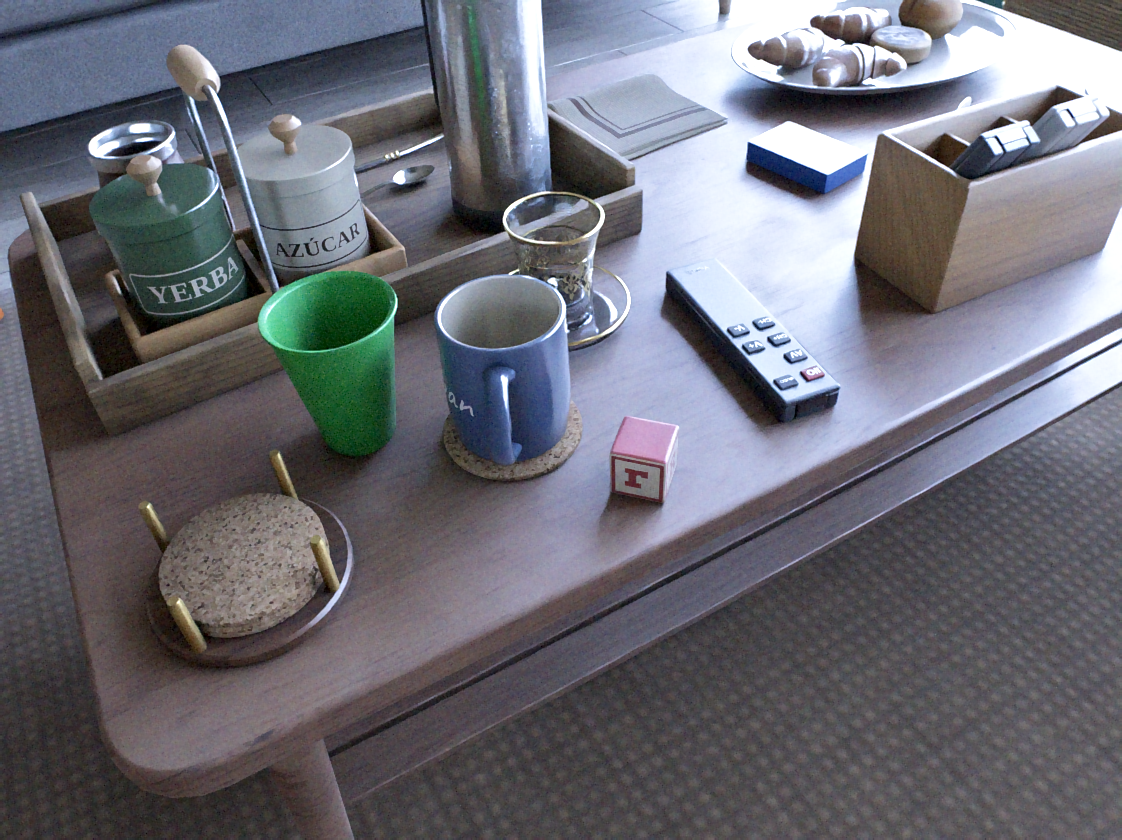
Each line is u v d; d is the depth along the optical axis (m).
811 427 0.602
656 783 0.856
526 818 0.838
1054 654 0.934
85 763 0.896
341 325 0.597
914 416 0.608
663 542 0.539
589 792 0.853
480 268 0.719
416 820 0.841
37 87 1.617
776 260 0.749
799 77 0.999
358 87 2.127
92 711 0.939
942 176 0.629
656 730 0.896
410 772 0.739
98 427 0.637
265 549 0.515
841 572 1.026
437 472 0.588
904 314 0.687
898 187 0.673
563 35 2.308
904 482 0.941
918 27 1.043
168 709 0.470
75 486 0.595
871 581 1.015
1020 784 0.836
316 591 0.509
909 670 0.930
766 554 0.881
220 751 0.452
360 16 1.837
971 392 0.628
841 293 0.711
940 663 0.934
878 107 0.953
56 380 0.679
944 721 0.887
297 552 0.512
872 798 0.835
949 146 0.695
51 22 1.594
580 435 0.601
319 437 0.618
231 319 0.661
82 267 0.784
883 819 0.820
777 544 0.889
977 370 0.636
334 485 0.584
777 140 0.863
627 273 0.745
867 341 0.666
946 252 0.650
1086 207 0.690
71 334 0.619
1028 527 1.059
